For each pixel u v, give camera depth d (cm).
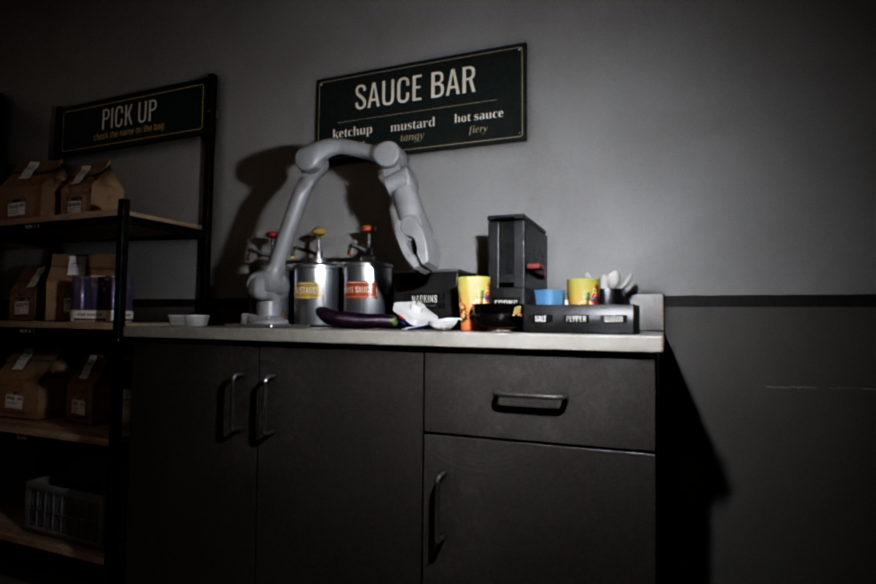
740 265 144.1
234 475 134.7
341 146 145.8
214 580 135.5
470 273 154.4
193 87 216.2
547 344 105.5
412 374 118.1
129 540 147.0
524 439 108.3
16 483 250.3
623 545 100.3
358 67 192.2
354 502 121.8
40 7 261.9
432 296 149.0
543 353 107.8
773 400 139.6
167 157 224.8
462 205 174.7
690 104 150.8
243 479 133.6
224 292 209.6
